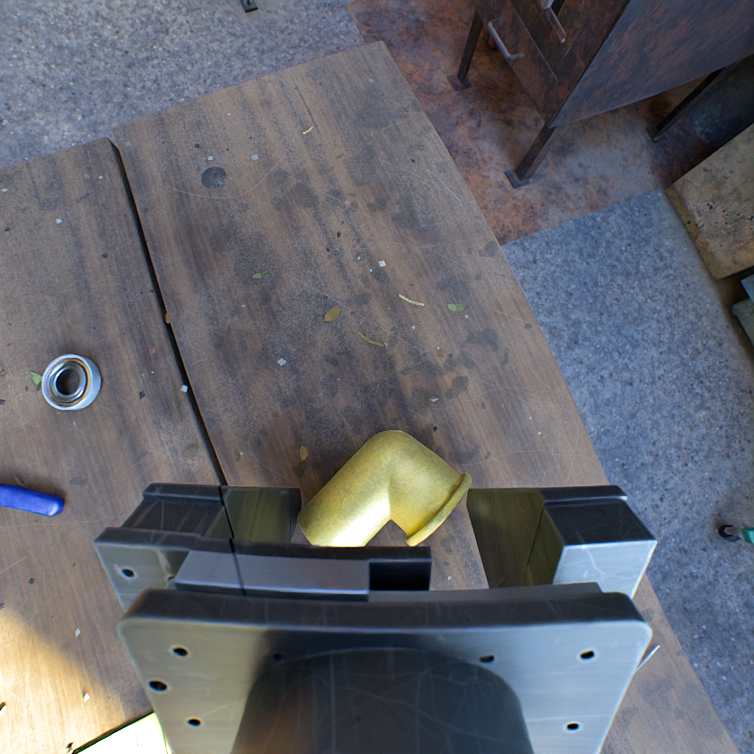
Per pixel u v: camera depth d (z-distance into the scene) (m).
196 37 1.187
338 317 0.207
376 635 0.060
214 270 0.206
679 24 0.713
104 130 1.113
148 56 1.164
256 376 0.199
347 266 0.211
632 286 1.145
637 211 1.191
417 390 0.203
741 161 0.970
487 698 0.058
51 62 1.137
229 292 0.205
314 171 0.219
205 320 0.202
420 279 0.213
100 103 1.127
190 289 0.204
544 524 0.092
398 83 0.233
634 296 1.141
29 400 0.189
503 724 0.056
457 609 0.063
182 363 0.207
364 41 1.226
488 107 1.210
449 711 0.053
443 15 1.264
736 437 1.093
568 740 0.074
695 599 1.008
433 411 0.202
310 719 0.053
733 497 1.063
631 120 1.247
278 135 0.222
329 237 0.213
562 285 1.127
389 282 0.211
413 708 0.053
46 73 1.130
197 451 0.189
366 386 0.202
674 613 0.999
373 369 0.204
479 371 0.207
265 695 0.061
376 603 0.065
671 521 1.039
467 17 1.269
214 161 0.216
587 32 0.683
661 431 1.079
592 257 1.150
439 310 0.211
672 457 1.069
